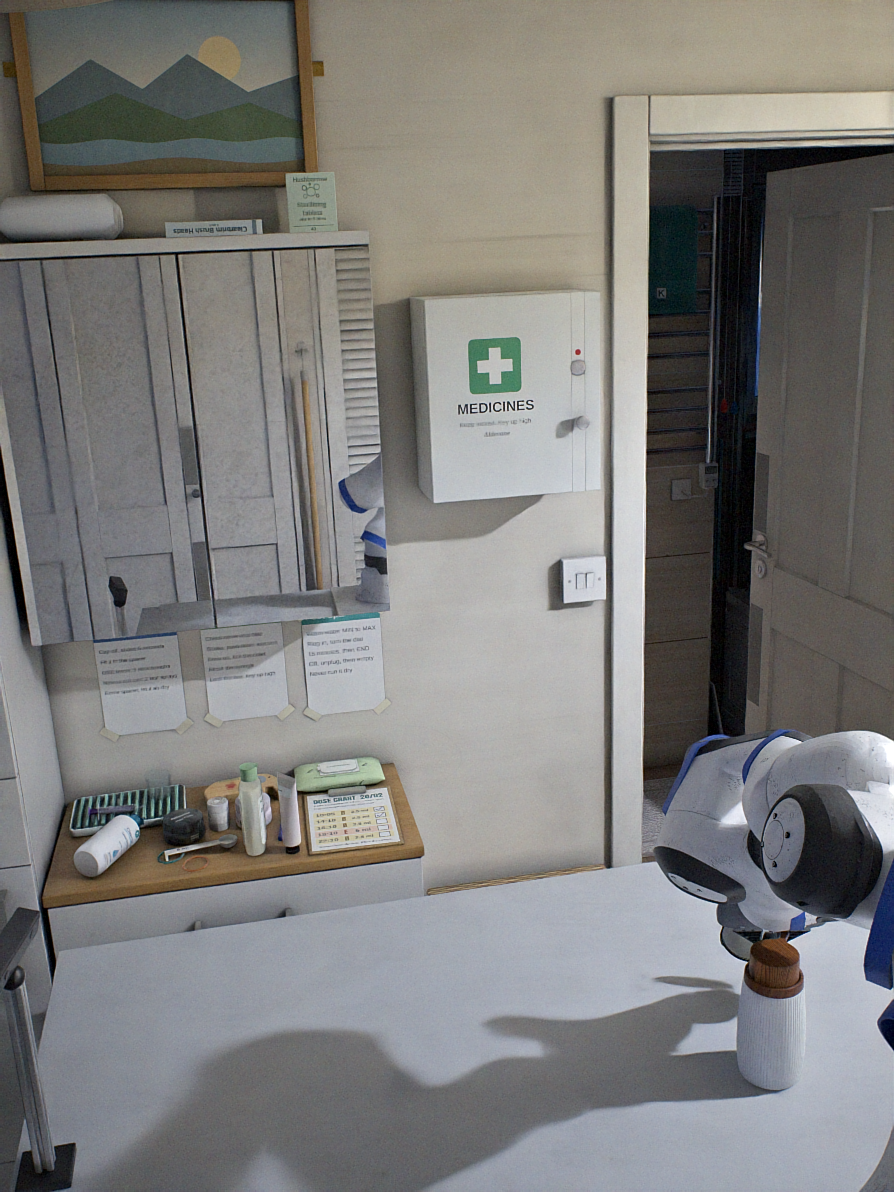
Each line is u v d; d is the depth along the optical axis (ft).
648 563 12.621
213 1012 5.082
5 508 5.941
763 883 3.947
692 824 4.138
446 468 6.244
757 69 6.448
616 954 5.374
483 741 7.304
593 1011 4.977
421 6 6.013
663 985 5.132
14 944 3.903
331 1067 4.701
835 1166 4.085
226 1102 4.530
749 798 3.559
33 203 5.488
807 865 2.825
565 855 7.666
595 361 6.238
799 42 6.451
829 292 8.965
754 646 10.674
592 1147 4.221
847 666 9.277
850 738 3.224
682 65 6.360
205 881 5.968
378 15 5.984
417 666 7.068
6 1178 6.225
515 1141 4.265
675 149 6.647
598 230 6.528
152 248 5.586
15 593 5.985
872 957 2.657
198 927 5.970
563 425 6.305
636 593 7.163
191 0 5.775
